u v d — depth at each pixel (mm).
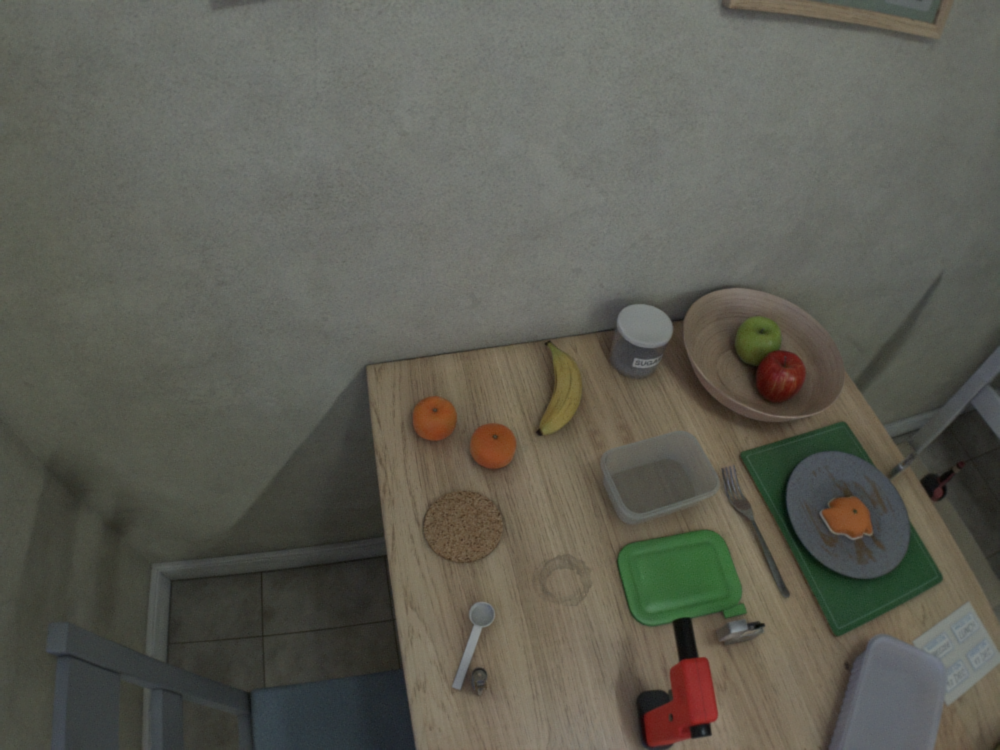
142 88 514
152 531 1173
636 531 701
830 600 614
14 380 762
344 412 976
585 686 571
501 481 754
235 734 1105
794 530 684
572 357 903
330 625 1300
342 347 858
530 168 690
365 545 1362
